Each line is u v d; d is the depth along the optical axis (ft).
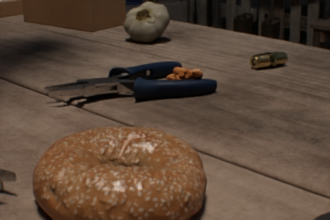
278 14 11.849
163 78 1.667
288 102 1.458
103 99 1.492
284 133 1.259
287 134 1.254
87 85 1.450
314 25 8.772
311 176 1.055
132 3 12.147
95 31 2.306
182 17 12.718
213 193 1.000
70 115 1.380
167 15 2.069
